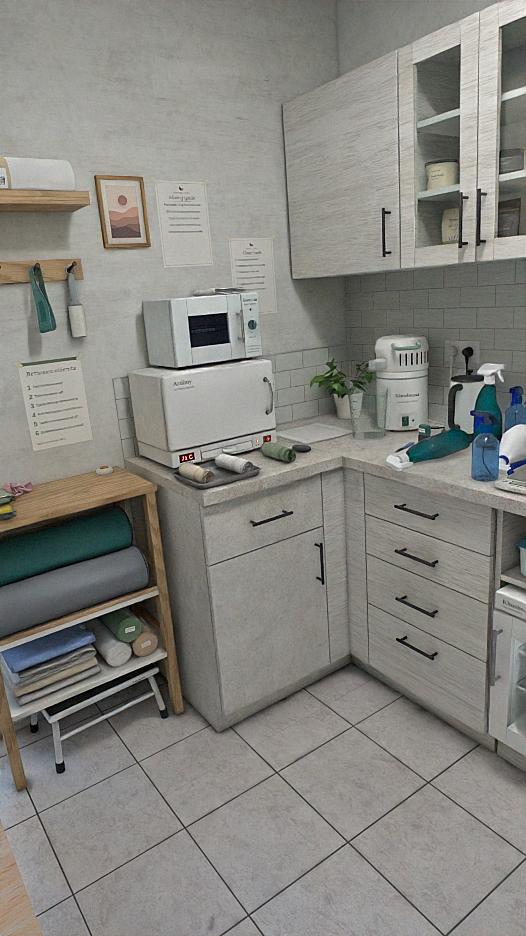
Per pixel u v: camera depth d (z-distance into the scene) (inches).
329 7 95.14
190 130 85.89
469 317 88.20
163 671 96.28
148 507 78.54
